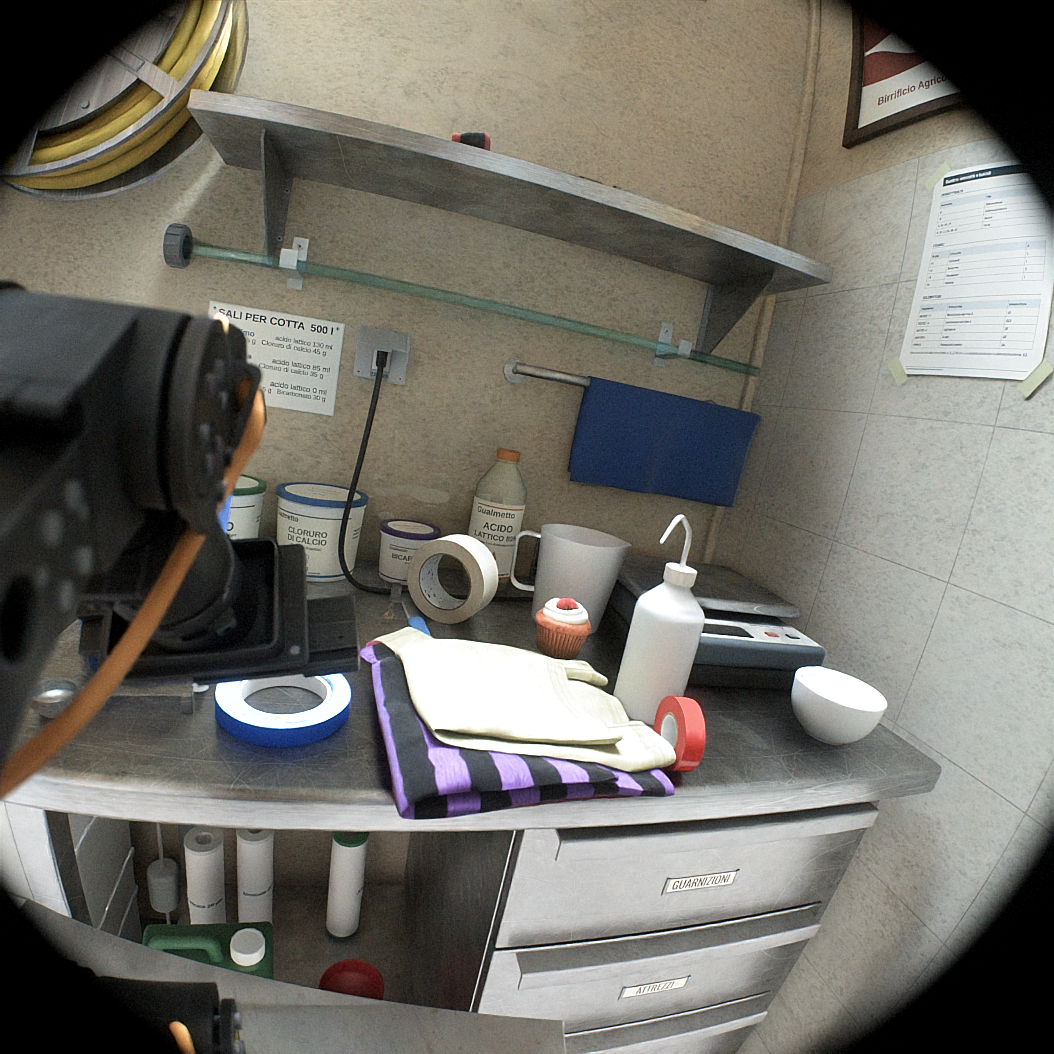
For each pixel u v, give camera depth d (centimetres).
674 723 51.7
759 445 100.5
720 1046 67.2
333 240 81.9
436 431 93.0
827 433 84.7
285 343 83.7
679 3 83.2
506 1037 36.7
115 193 72.5
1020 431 55.2
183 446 12.8
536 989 53.5
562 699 55.3
